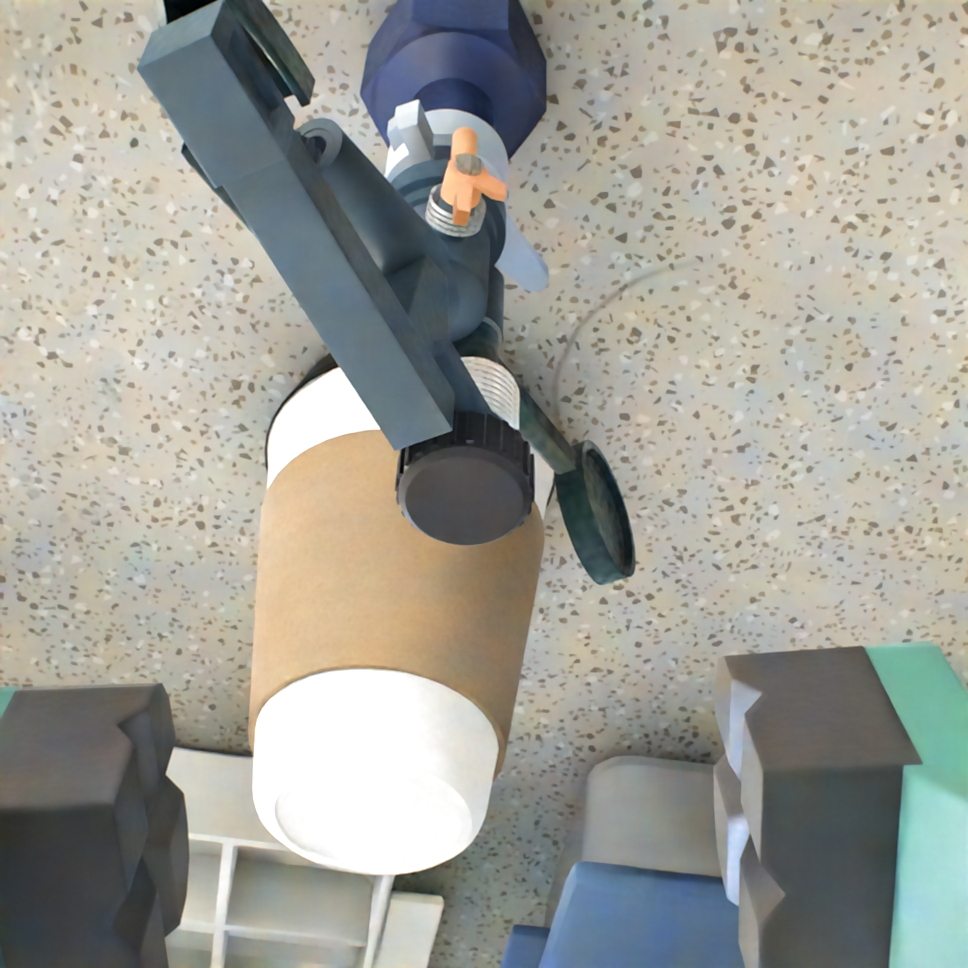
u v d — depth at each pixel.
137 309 0.343
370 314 0.198
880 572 0.390
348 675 0.281
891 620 0.401
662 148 0.312
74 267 0.336
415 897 0.441
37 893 0.093
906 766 0.090
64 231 0.330
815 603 0.398
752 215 0.322
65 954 0.094
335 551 0.298
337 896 0.470
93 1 0.295
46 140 0.315
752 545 0.385
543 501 0.340
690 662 0.414
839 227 0.323
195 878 0.466
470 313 0.238
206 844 0.470
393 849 0.294
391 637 0.284
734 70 0.300
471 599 0.297
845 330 0.340
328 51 0.300
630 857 0.475
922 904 0.091
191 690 0.429
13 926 0.093
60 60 0.303
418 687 0.281
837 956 0.095
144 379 0.356
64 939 0.094
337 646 0.284
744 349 0.345
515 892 0.489
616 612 0.402
